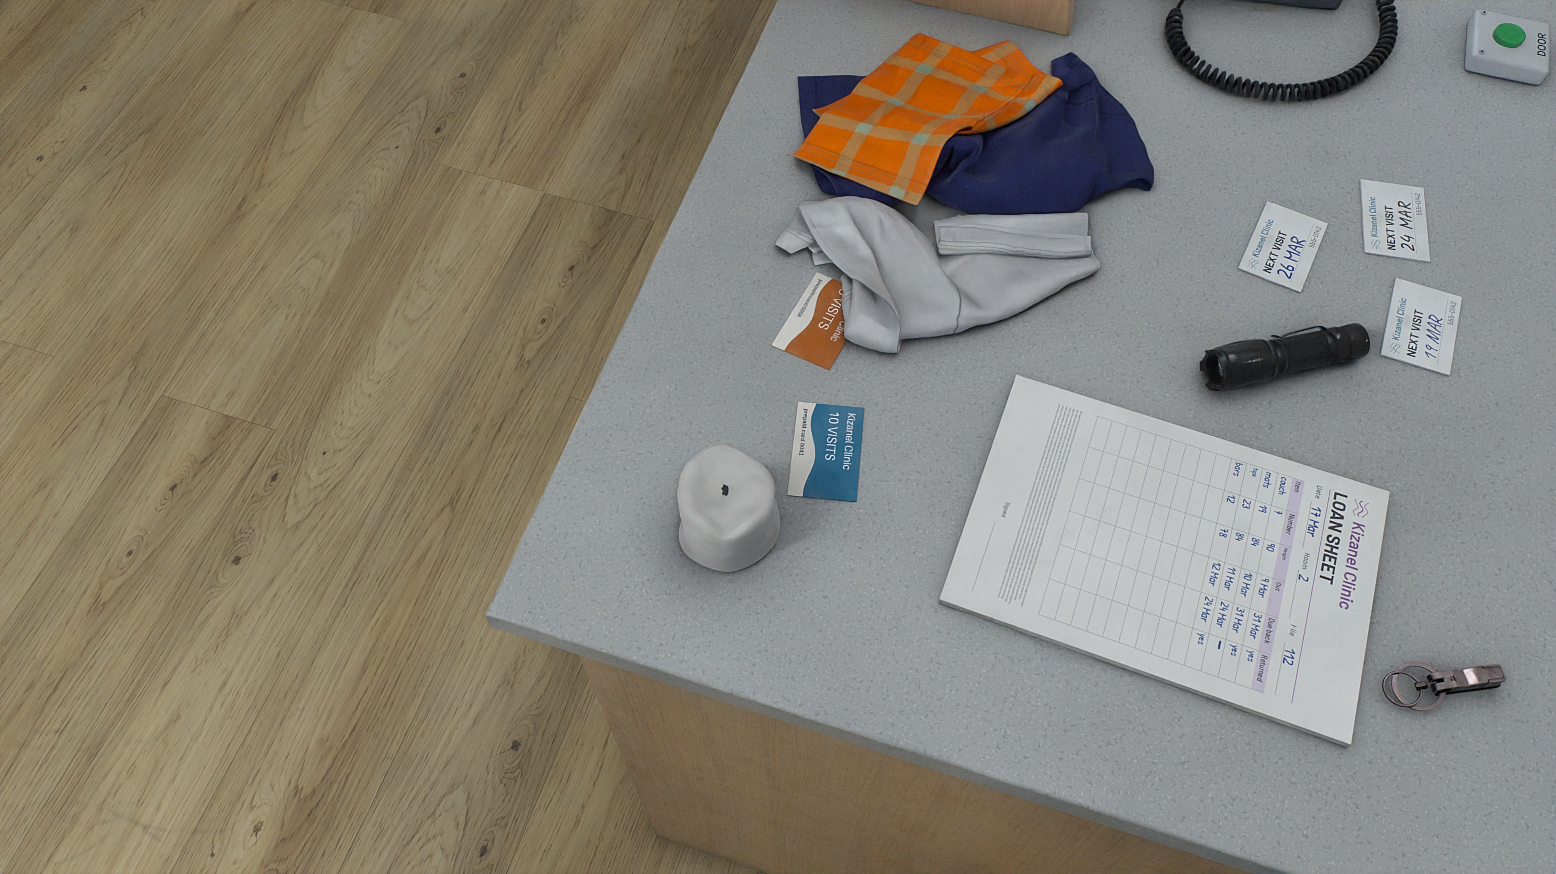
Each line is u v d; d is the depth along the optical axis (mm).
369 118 2143
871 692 859
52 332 1917
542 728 1596
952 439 961
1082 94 1135
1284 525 915
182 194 2058
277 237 2010
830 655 873
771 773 1062
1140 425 959
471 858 1514
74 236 2013
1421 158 1106
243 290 1956
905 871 1228
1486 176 1095
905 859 1181
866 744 858
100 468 1794
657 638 880
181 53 2226
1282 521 916
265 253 1993
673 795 1281
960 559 902
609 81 2185
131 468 1794
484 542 1731
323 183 2068
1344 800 820
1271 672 857
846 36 1189
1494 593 894
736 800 1202
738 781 1129
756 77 1161
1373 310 1022
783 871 1454
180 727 1599
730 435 964
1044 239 1046
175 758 1579
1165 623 876
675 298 1032
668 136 2118
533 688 1623
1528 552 910
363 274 1971
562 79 2188
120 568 1714
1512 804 818
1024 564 900
